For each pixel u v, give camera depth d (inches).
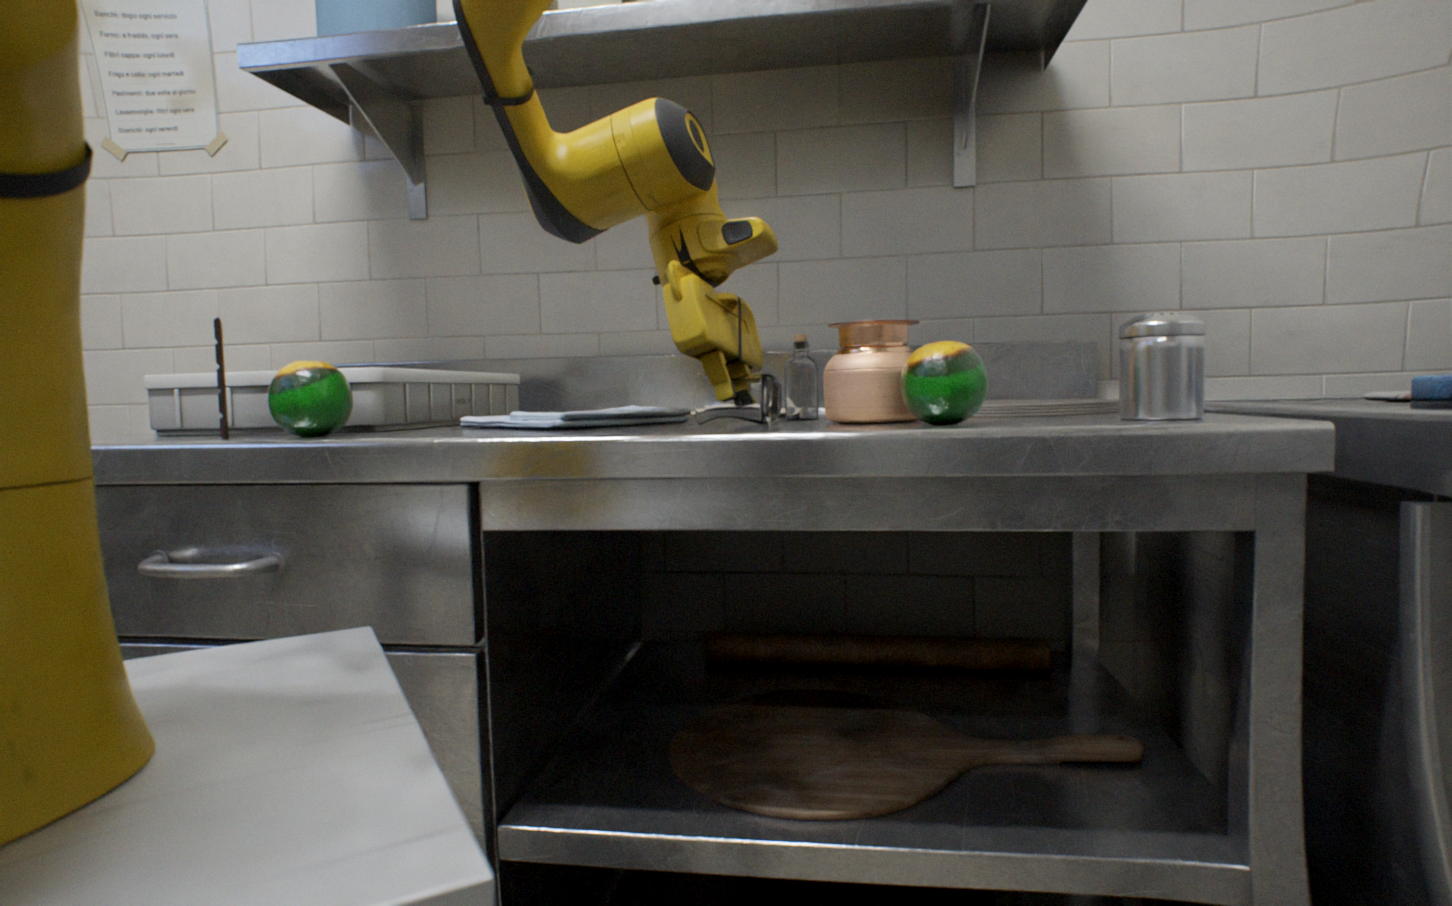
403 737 16.83
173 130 57.84
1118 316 49.73
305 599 31.57
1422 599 23.80
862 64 50.82
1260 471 25.48
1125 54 48.58
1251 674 26.95
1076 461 26.26
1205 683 40.26
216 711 18.37
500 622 32.71
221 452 30.68
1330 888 30.98
